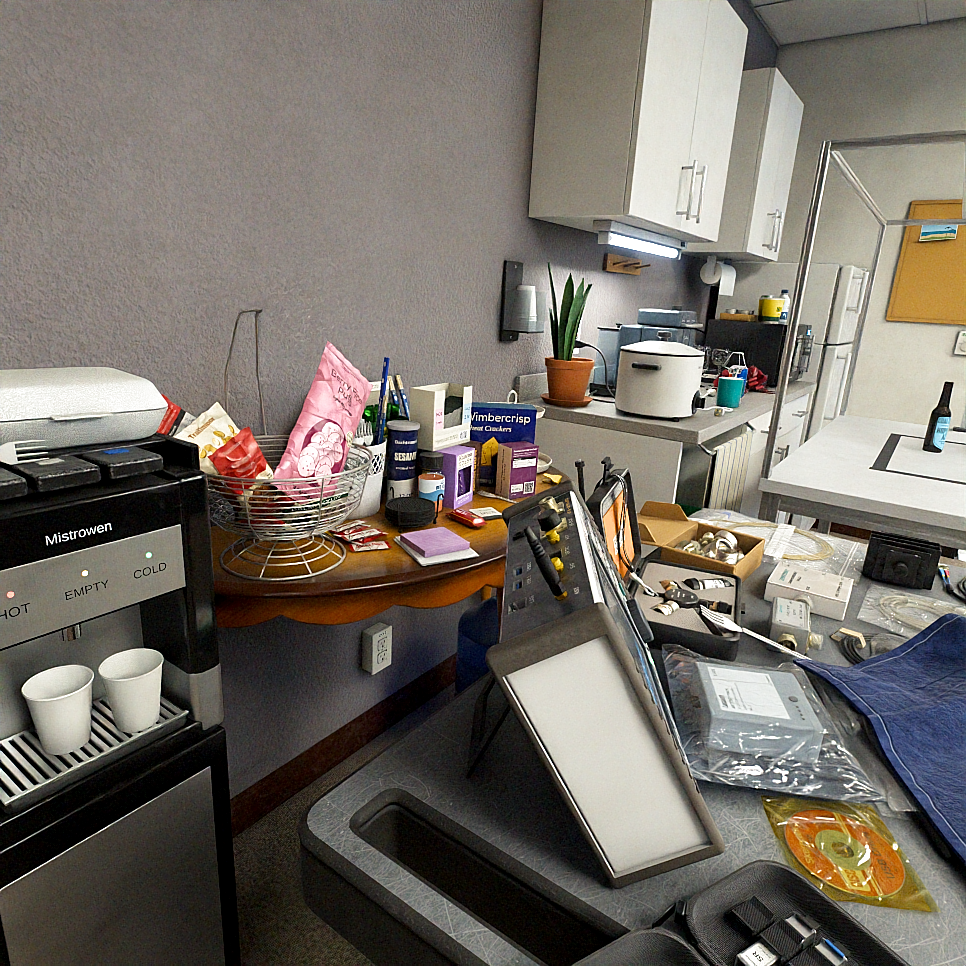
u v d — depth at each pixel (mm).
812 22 3194
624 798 422
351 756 1771
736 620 762
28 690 784
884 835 502
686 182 2042
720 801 527
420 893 432
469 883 486
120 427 802
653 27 1658
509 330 1921
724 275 3014
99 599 747
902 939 419
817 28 3258
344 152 1355
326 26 1260
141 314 1090
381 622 1775
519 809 507
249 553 1155
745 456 2137
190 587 842
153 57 1023
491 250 1830
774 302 2819
